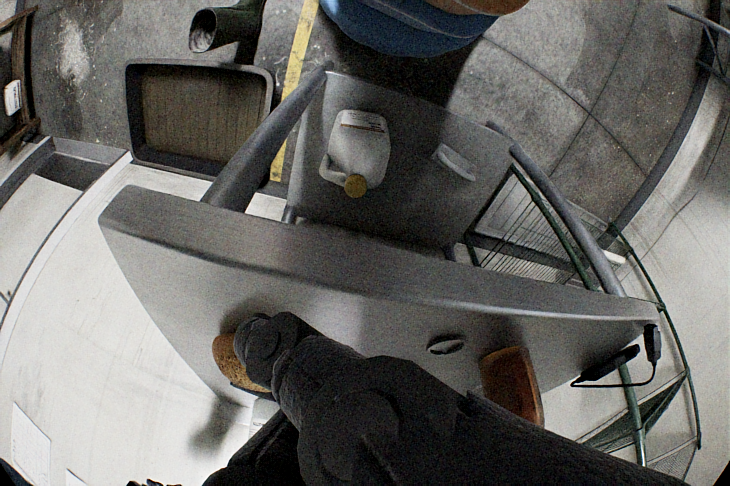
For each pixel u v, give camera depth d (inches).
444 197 35.71
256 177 9.74
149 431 14.16
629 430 13.67
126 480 8.94
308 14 26.72
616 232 48.24
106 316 19.40
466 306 5.98
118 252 4.82
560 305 7.10
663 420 17.79
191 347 8.82
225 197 7.91
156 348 20.31
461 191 34.94
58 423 7.73
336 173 21.86
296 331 2.01
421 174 33.33
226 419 17.96
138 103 30.51
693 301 21.96
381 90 26.13
